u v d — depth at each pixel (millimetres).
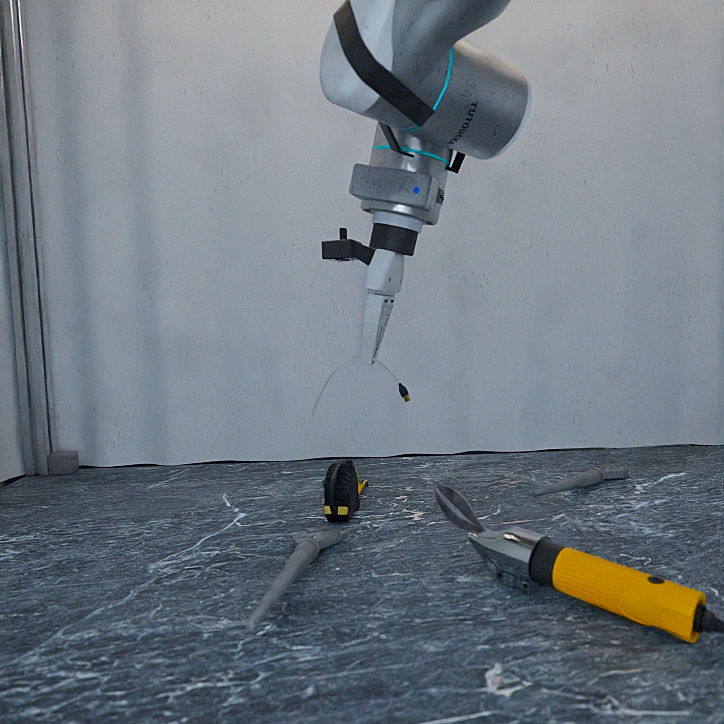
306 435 1102
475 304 1103
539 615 511
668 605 457
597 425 1115
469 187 1084
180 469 1061
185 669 450
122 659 466
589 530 703
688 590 462
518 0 1048
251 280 1079
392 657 456
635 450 1084
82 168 1061
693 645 458
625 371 1098
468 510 611
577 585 508
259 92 1053
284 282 1075
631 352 1096
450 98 560
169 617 530
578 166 1076
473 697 406
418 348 1101
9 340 1038
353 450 1111
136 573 626
